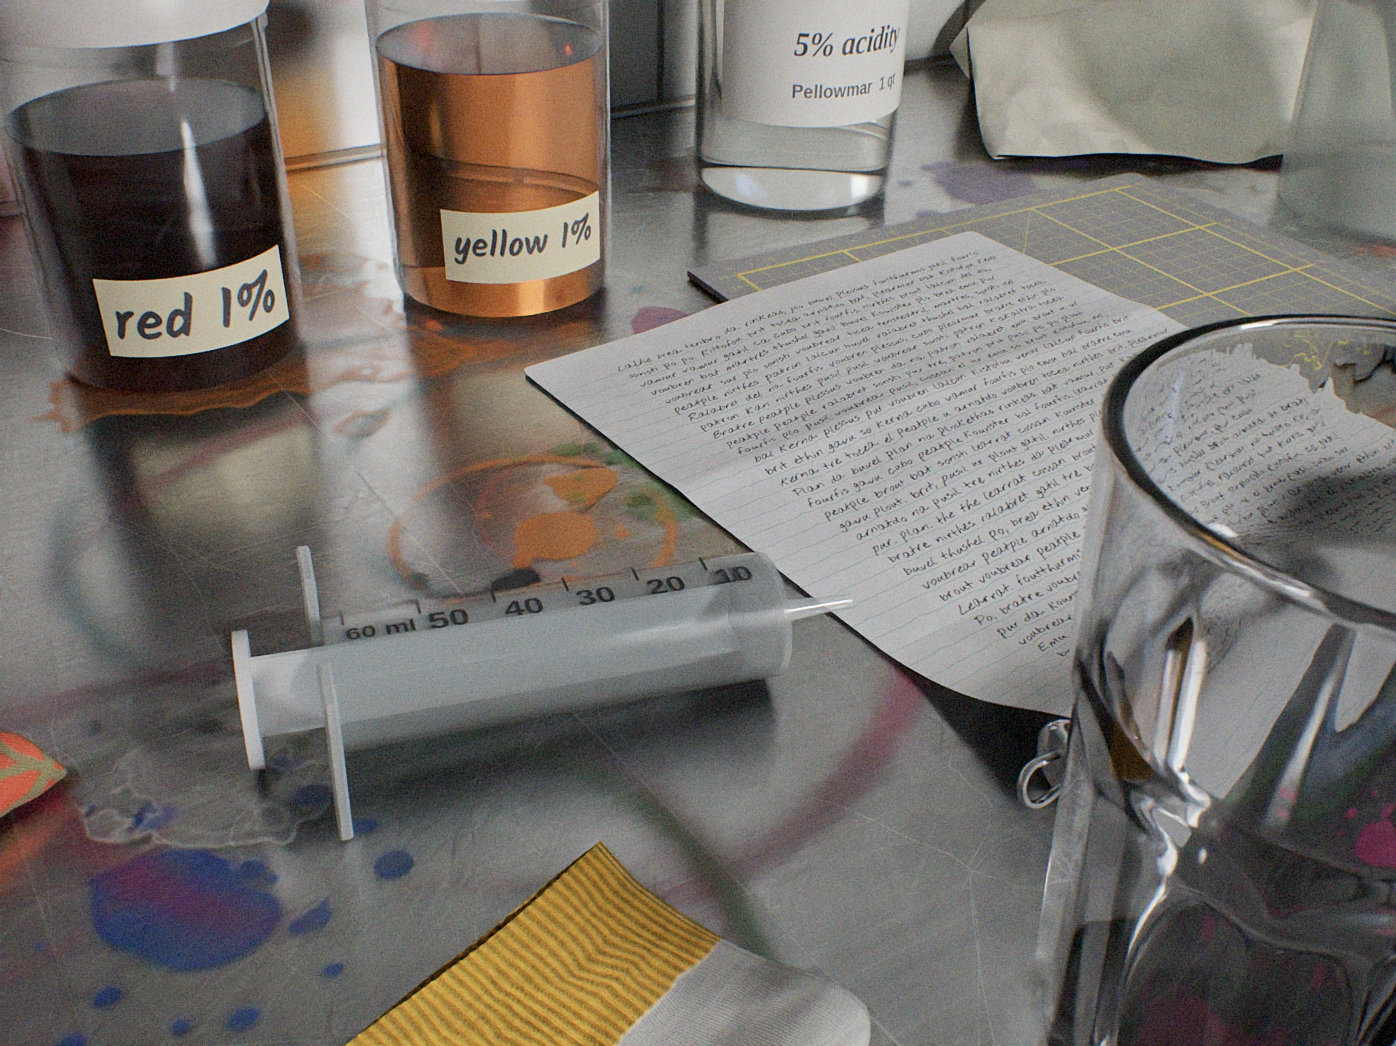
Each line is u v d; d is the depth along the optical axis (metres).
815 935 0.279
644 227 0.585
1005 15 0.756
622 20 0.685
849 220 0.597
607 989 0.263
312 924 0.278
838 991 0.254
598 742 0.324
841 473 0.423
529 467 0.425
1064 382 0.470
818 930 0.280
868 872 0.293
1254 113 0.698
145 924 0.277
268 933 0.277
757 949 0.276
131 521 0.396
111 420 0.442
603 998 0.261
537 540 0.391
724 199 0.614
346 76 0.628
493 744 0.323
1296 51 0.708
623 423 0.445
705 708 0.335
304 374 0.471
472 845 0.297
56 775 0.304
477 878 0.290
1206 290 0.536
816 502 0.409
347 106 0.635
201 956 0.272
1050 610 0.366
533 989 0.262
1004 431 0.441
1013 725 0.333
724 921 0.282
